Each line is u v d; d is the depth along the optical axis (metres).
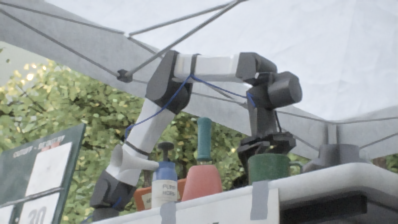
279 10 5.163
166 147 2.635
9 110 49.918
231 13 5.064
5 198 3.039
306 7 5.220
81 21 4.682
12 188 3.038
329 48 5.516
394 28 5.367
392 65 5.547
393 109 5.767
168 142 2.630
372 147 5.798
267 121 2.503
